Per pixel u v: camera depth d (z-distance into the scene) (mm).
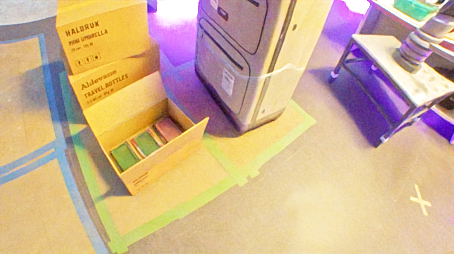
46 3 1831
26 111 1058
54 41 1463
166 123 1118
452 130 1473
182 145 917
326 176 1083
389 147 1255
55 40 1471
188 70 1393
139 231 827
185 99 1253
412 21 1258
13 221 739
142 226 841
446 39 1150
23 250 691
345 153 1181
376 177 1111
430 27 931
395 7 1379
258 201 972
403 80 1017
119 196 897
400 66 1104
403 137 1330
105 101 888
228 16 797
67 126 1051
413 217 980
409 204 1025
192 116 1191
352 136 1261
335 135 1247
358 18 2491
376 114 1416
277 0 590
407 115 986
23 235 717
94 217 822
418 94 969
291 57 828
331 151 1177
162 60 1422
